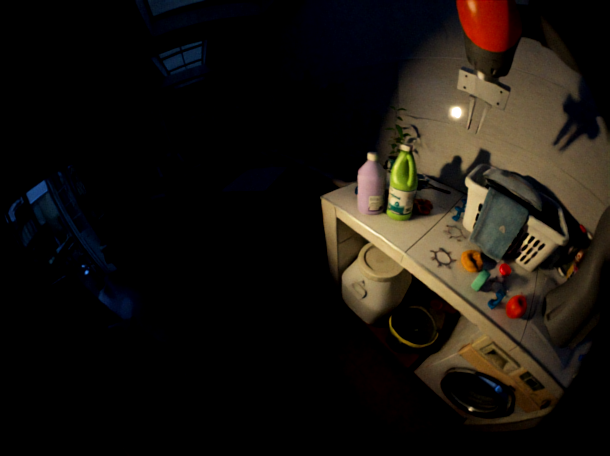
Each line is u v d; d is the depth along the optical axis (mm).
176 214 2050
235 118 4218
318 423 641
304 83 1685
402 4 445
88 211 1629
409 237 617
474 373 346
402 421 542
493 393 211
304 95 1807
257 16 1231
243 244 2116
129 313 1283
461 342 509
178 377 789
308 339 1162
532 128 312
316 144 2062
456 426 344
